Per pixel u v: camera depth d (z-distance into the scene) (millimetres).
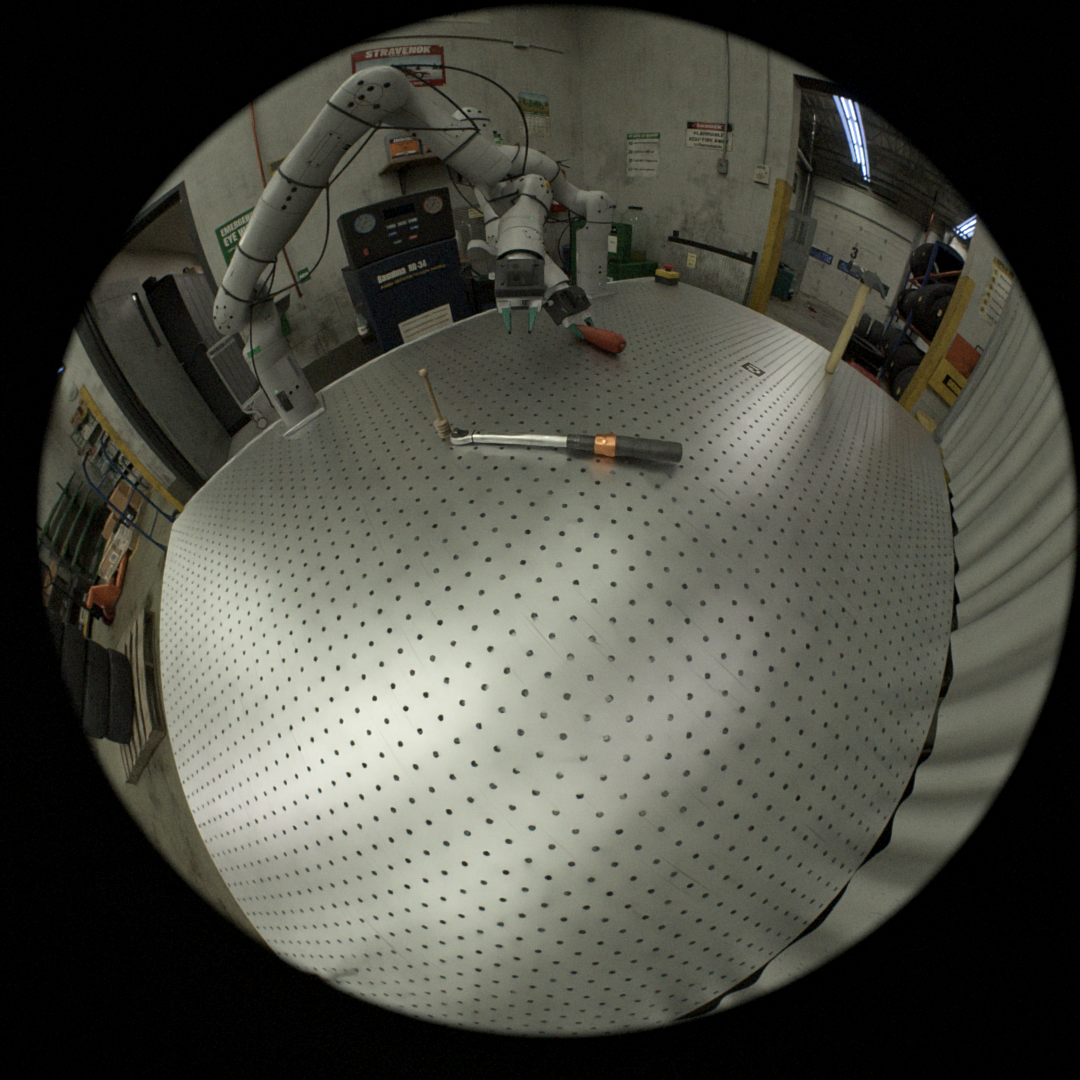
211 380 1415
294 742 188
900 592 244
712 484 353
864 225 2253
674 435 403
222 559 311
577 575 296
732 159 769
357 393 523
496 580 295
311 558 312
